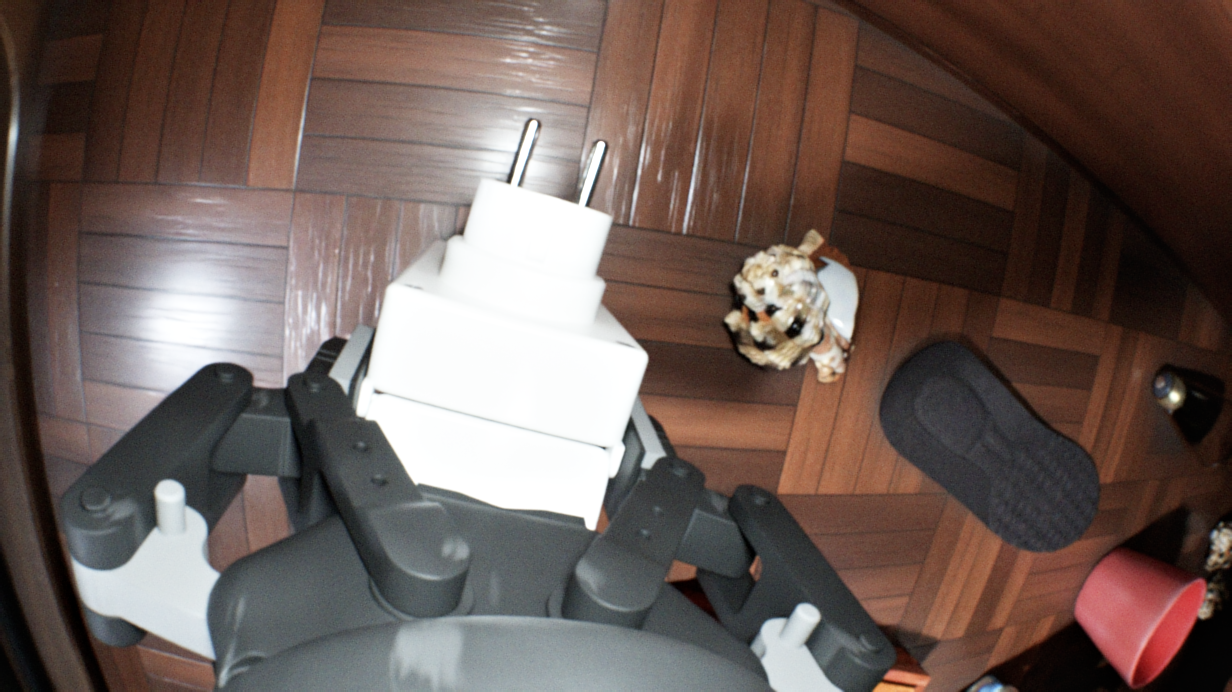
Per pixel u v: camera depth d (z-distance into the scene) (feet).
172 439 0.278
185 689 0.925
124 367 0.780
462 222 0.848
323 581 0.248
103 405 0.782
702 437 0.998
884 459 1.086
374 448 0.326
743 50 0.863
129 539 0.217
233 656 0.192
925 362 1.018
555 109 0.835
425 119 0.803
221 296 0.796
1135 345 1.194
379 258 0.835
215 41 0.703
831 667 0.324
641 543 0.333
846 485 1.081
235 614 0.209
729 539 0.456
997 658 1.353
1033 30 0.552
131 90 0.685
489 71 0.804
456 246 0.518
